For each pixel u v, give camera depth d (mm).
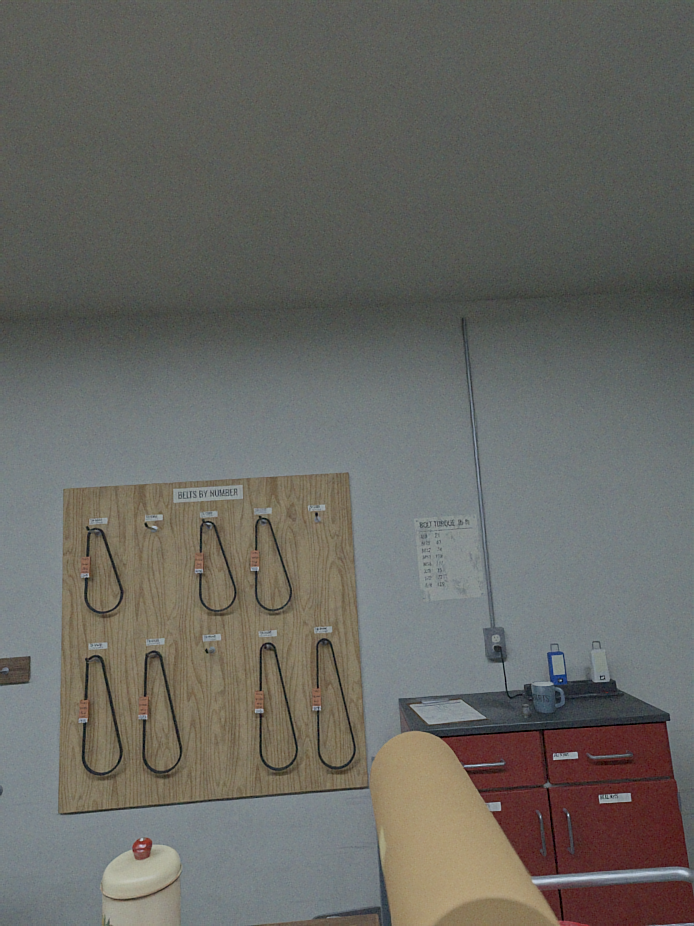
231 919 2416
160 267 2330
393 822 796
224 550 2604
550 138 1727
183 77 1430
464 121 1634
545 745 2116
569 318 2836
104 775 2458
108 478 2656
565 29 1368
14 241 2092
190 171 1770
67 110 1513
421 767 897
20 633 2549
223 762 2479
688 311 2860
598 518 2700
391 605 2614
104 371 2727
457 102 1563
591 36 1392
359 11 1286
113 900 1007
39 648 2542
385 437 2724
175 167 1748
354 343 2784
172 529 2611
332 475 2668
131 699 2503
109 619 2547
